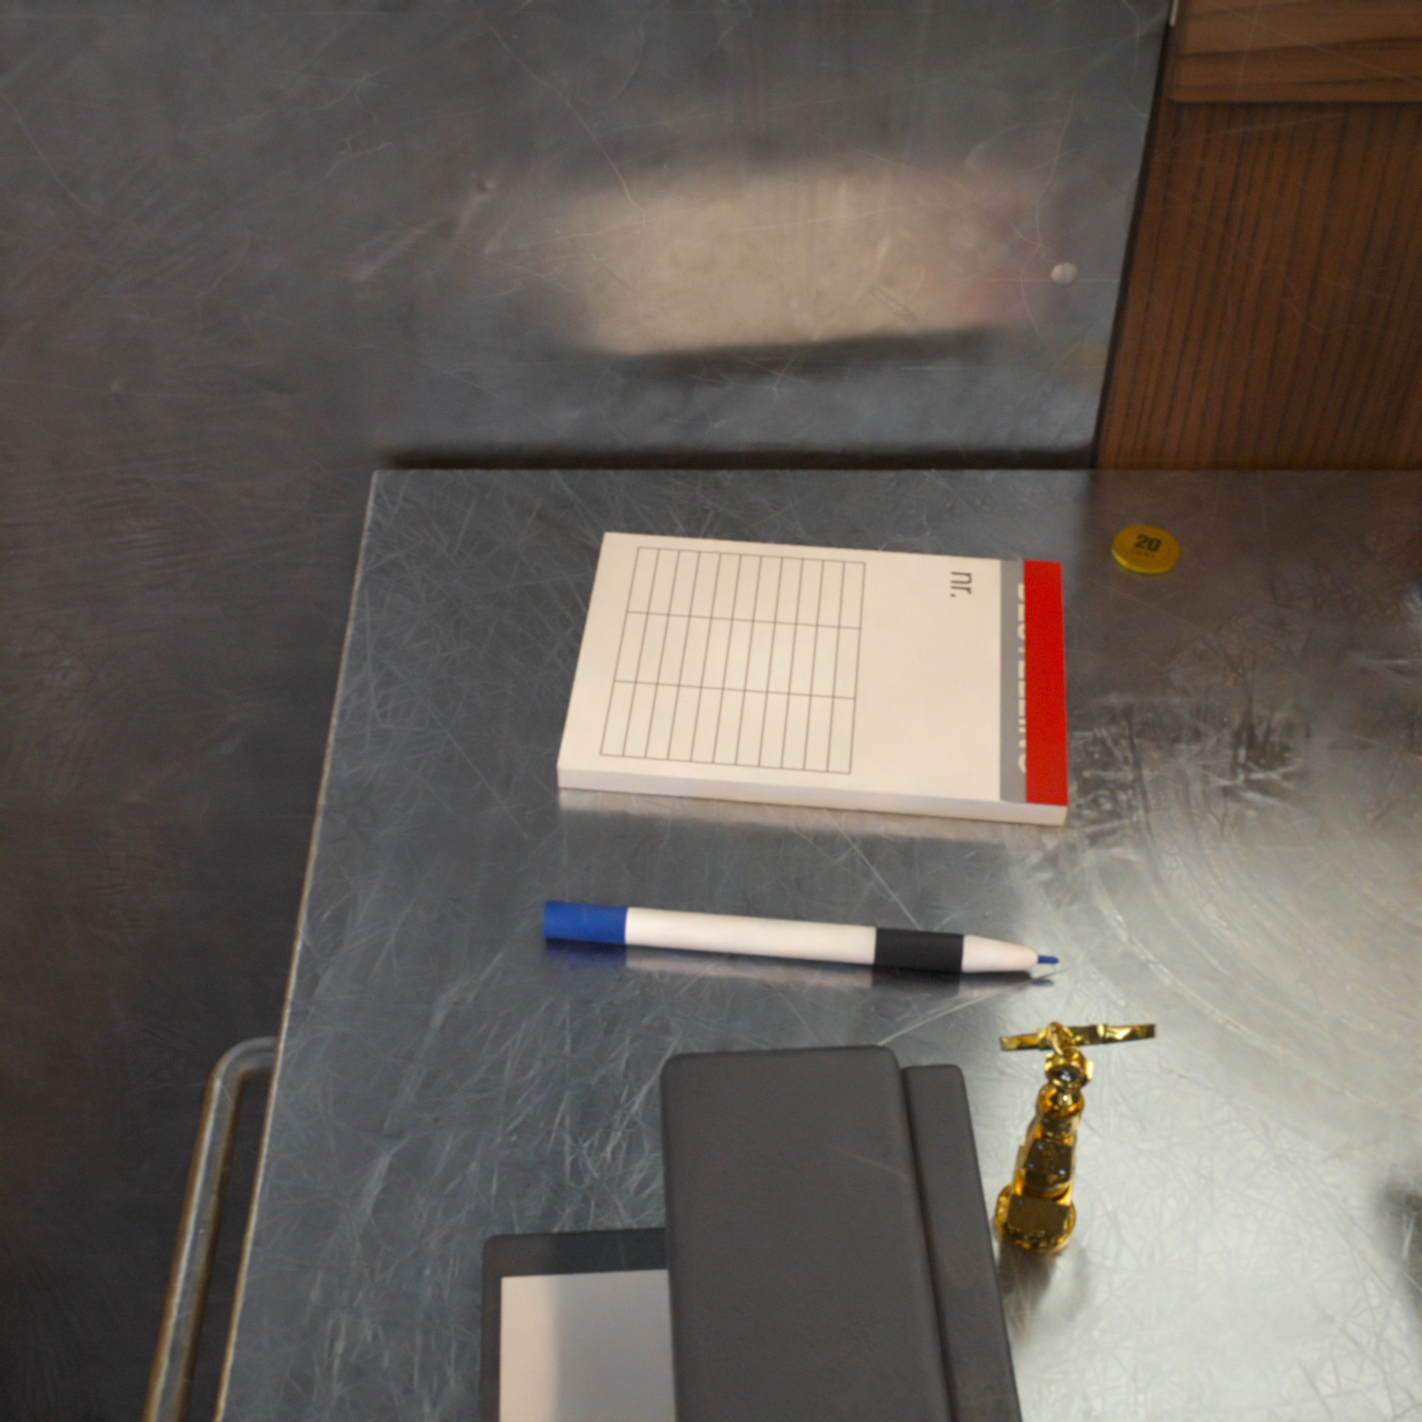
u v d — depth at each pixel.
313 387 0.696
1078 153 0.634
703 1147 0.427
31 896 0.889
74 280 0.665
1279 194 0.645
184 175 0.638
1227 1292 0.499
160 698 0.803
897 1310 0.402
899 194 0.644
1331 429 0.711
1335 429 0.711
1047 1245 0.503
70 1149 1.032
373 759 0.618
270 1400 0.478
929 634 0.644
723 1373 0.393
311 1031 0.550
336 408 0.703
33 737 0.818
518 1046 0.547
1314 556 0.684
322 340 0.683
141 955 0.919
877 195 0.644
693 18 0.602
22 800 0.845
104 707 0.806
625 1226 0.510
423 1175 0.520
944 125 0.627
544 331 0.680
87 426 0.707
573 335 0.682
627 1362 0.472
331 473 0.723
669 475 0.711
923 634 0.644
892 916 0.578
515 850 0.594
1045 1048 0.466
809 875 0.588
